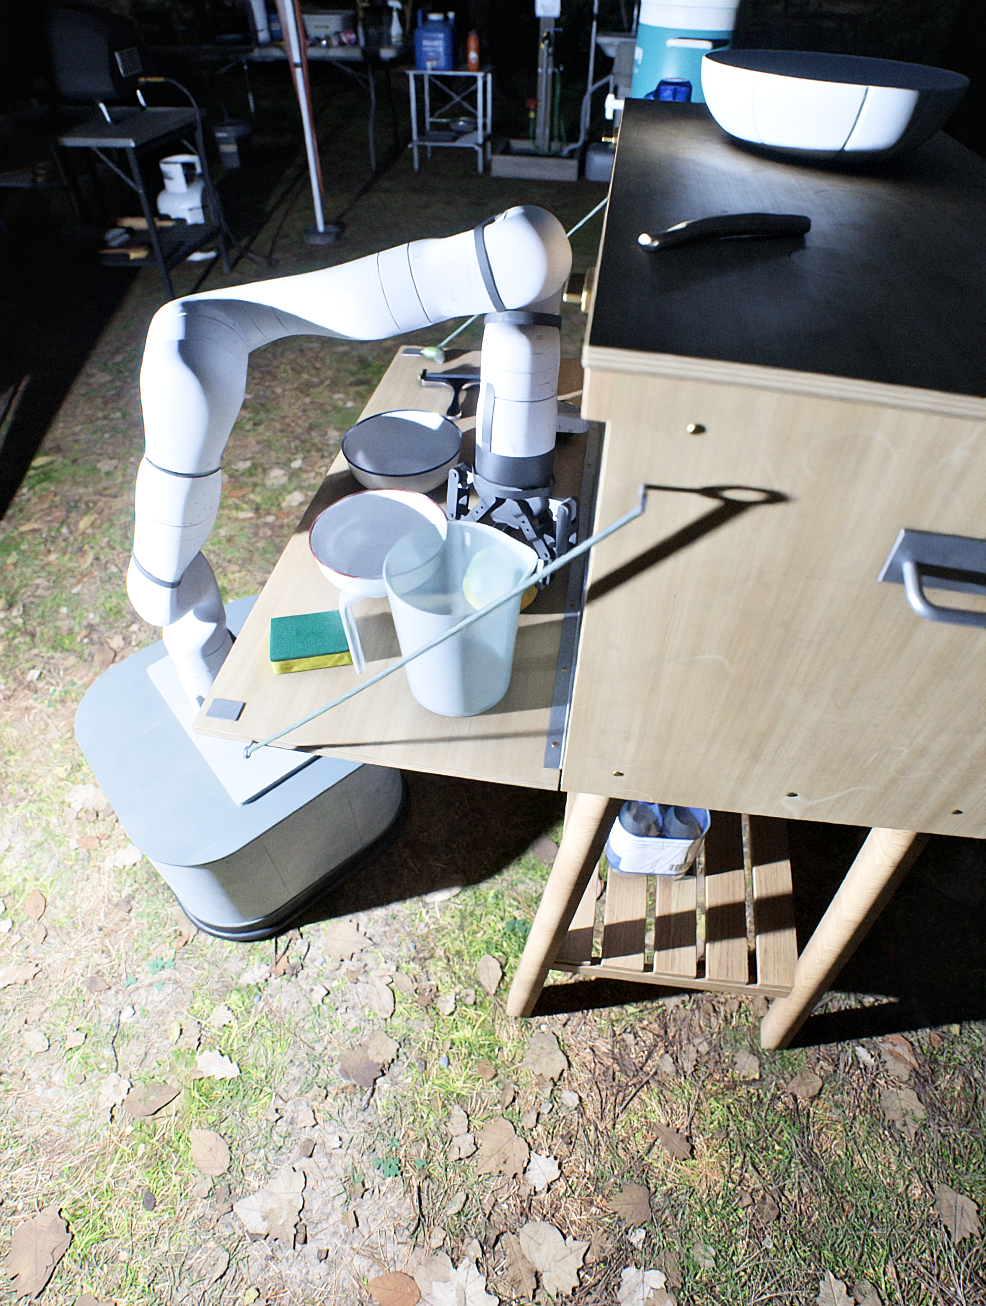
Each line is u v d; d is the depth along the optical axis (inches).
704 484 15.59
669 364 13.73
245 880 42.35
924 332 15.08
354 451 36.59
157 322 23.61
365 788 46.03
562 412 27.26
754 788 23.58
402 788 53.43
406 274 22.12
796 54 29.35
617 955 38.83
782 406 13.97
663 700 21.00
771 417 14.19
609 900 41.07
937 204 22.91
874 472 14.65
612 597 18.41
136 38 102.21
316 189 137.01
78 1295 34.51
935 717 19.79
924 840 26.35
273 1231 36.24
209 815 41.16
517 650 29.22
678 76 66.54
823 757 21.86
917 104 22.88
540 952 37.42
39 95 97.41
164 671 48.06
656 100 34.90
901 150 24.82
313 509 35.28
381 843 51.54
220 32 174.92
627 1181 38.30
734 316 15.07
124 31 99.11
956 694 19.00
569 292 17.81
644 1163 38.91
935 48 343.41
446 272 21.92
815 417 14.01
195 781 42.70
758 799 24.02
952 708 19.42
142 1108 40.03
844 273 17.43
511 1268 35.48
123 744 44.32
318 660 27.94
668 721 21.67
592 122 238.86
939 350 14.46
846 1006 44.96
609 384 14.27
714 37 64.15
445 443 37.54
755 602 17.78
